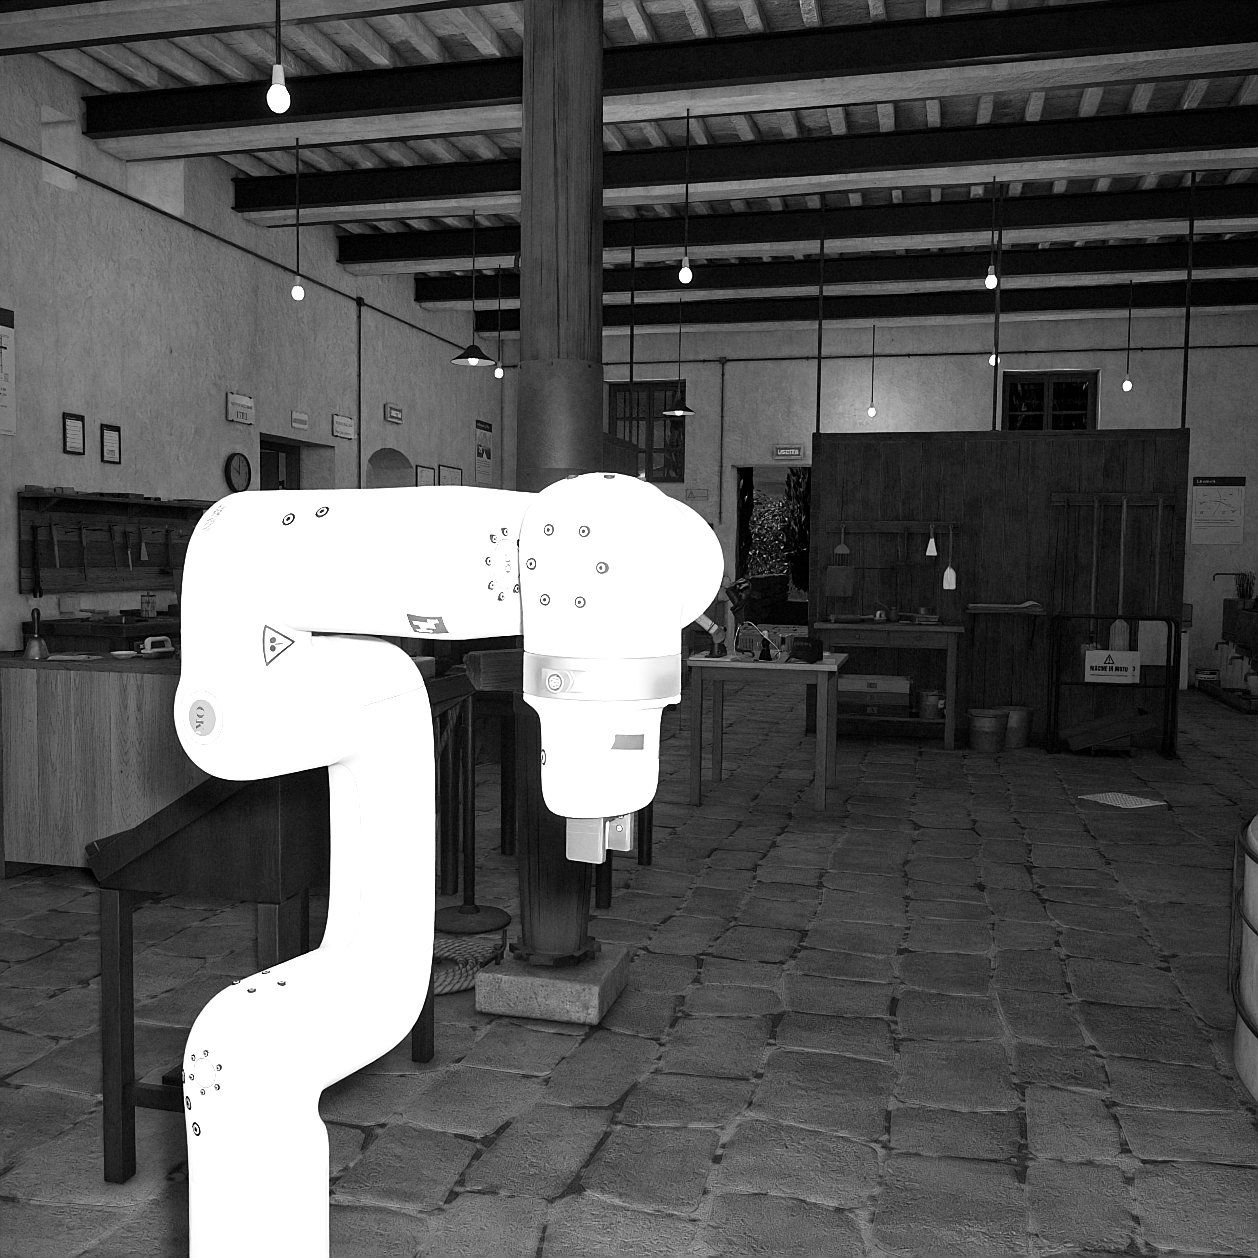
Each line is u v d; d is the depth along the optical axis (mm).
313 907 4378
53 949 3889
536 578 571
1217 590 12754
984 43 6121
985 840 5588
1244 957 3078
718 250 9826
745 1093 2898
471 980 3571
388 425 11595
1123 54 6040
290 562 637
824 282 11083
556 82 3233
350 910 795
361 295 10980
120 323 7773
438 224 10472
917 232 9336
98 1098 2834
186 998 3466
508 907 4421
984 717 8133
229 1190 682
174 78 7310
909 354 13359
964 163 7708
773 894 4628
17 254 6893
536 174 3266
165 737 4487
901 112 7720
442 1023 3316
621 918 4294
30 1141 2618
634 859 5141
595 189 3294
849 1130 2717
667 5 6271
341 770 782
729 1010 3431
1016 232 9259
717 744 6939
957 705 8725
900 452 8720
